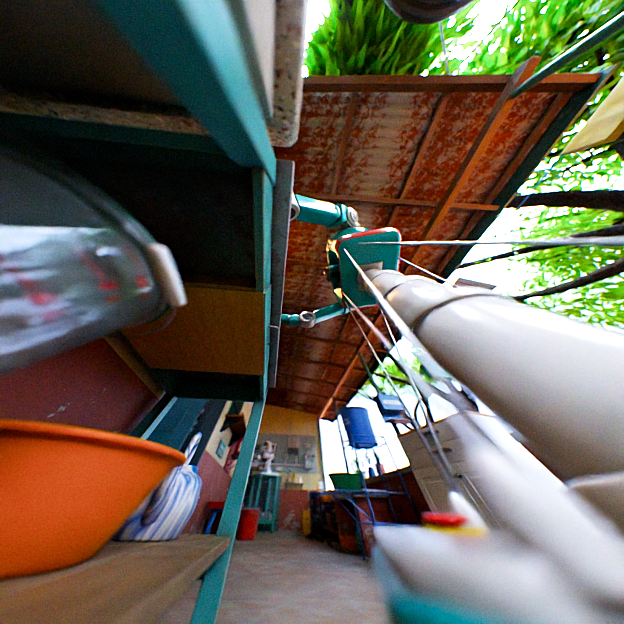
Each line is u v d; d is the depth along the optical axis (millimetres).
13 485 164
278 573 943
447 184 1610
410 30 1509
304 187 1814
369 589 779
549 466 143
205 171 341
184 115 283
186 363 623
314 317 889
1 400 347
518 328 182
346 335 3057
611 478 106
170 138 245
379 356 3187
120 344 579
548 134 1292
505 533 55
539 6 2016
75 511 179
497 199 1577
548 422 136
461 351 210
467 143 1428
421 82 1213
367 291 564
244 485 535
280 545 1739
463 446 1080
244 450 622
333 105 1432
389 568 68
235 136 184
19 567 150
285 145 343
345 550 1525
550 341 159
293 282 2565
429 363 116
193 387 861
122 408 620
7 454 174
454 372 222
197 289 413
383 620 552
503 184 1540
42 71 231
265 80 217
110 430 586
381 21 1421
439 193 1662
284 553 1406
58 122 237
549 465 142
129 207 390
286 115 280
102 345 523
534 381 149
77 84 248
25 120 237
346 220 683
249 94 163
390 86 1262
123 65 211
